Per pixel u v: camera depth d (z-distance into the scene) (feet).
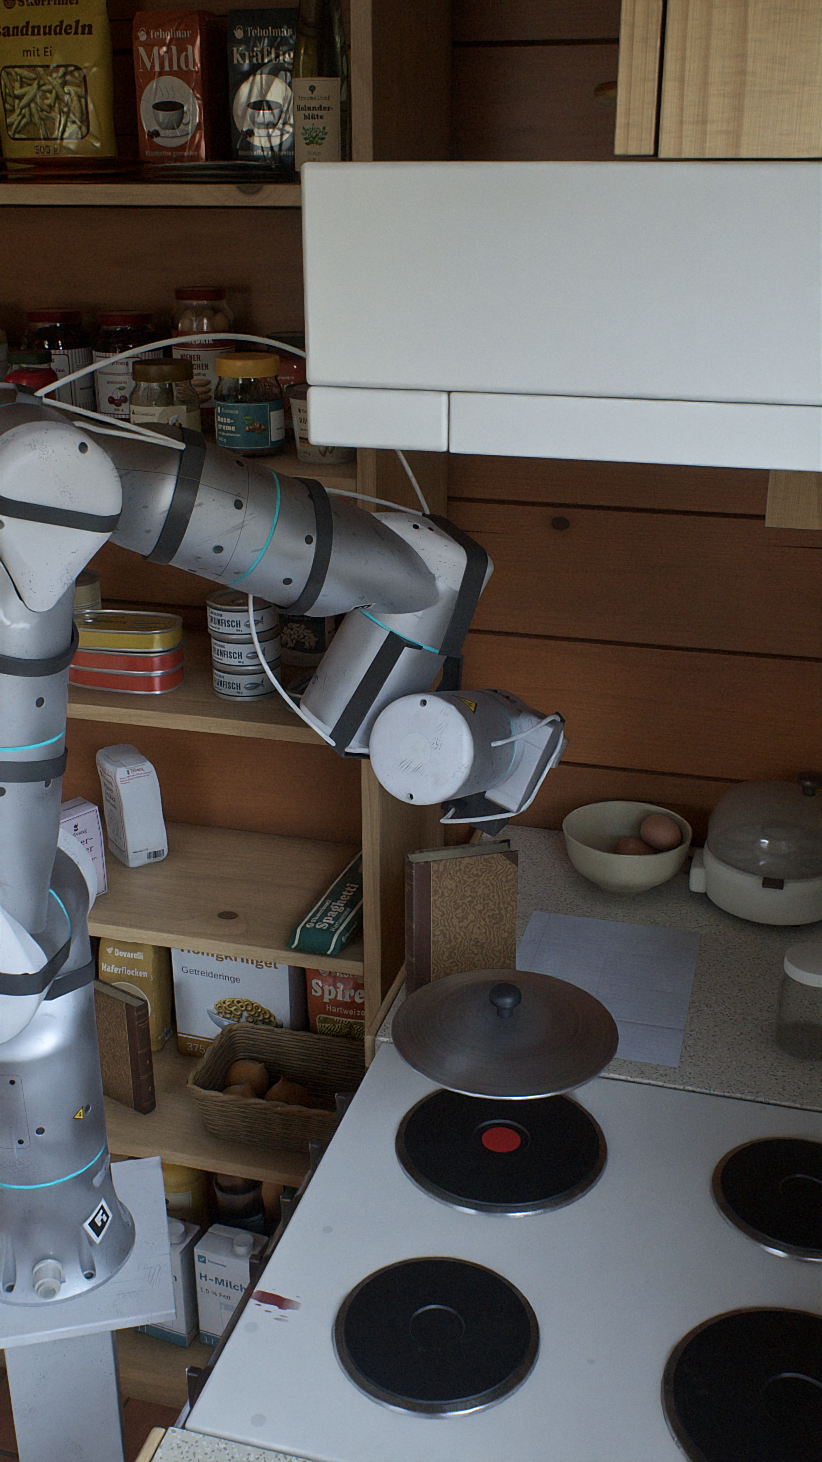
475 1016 4.093
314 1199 4.049
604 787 6.182
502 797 4.444
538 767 4.419
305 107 4.675
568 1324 3.611
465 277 2.202
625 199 2.099
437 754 4.006
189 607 6.426
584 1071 3.911
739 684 5.852
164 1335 6.990
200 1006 6.815
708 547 5.683
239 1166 6.194
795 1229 3.896
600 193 2.105
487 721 4.153
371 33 4.367
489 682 6.150
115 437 3.598
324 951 5.627
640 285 2.137
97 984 6.502
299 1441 3.281
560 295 2.173
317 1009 6.603
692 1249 3.861
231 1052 6.651
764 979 5.143
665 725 6.003
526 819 6.341
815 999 5.020
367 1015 5.702
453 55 5.281
